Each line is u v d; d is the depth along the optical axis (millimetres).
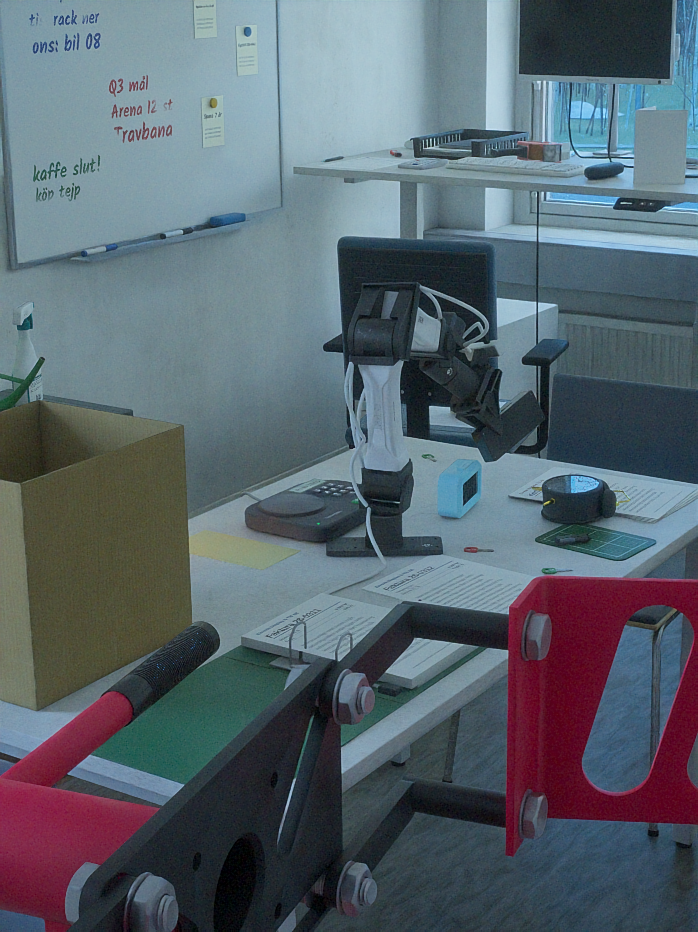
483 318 2908
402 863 3371
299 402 5752
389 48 5885
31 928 2318
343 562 2882
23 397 4306
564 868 3345
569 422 3814
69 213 4657
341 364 5934
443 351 3027
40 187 4548
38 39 4458
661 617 3402
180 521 2528
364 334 2793
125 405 4999
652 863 3358
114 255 4723
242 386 5468
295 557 2909
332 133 5675
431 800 1491
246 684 2398
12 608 2299
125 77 4762
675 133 4871
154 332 5059
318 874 1340
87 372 4838
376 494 2906
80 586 2360
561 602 1456
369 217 5941
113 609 2427
